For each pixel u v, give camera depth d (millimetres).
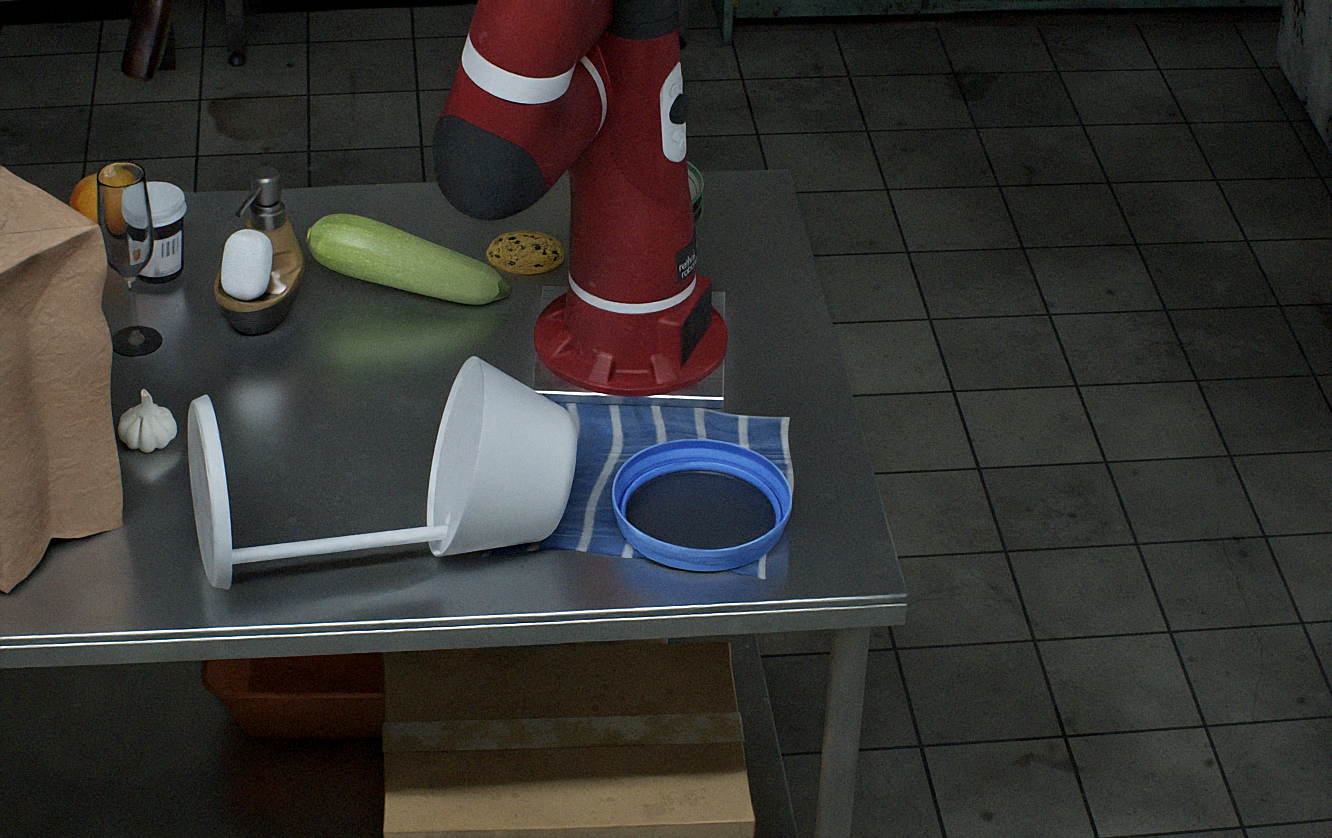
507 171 2730
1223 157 5085
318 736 3482
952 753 3800
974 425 4401
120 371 3047
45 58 5255
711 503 2879
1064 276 4749
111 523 2818
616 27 2830
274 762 3456
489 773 3081
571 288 3029
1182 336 4617
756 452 2904
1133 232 4868
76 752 3454
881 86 5247
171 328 3115
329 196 3344
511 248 3240
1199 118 5196
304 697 3393
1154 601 4069
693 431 2989
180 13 5407
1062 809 3717
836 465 2951
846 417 3019
